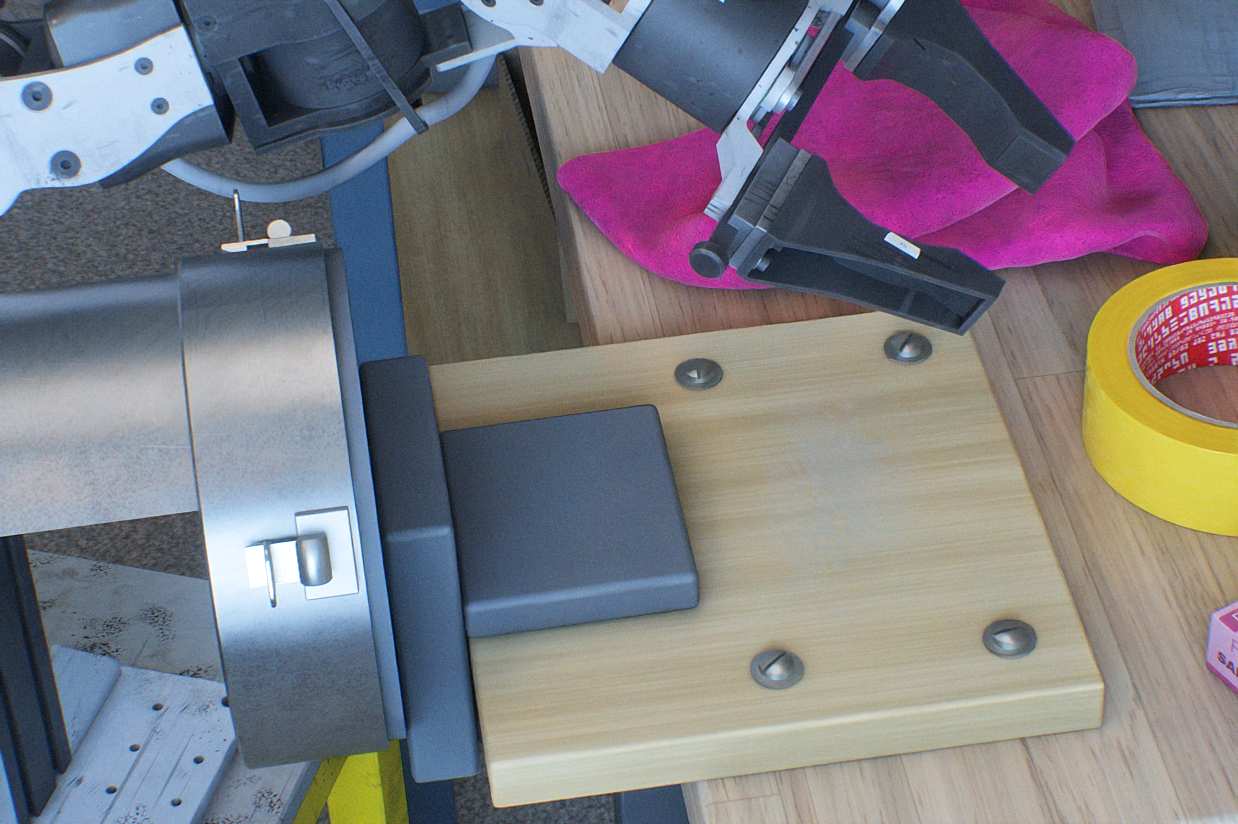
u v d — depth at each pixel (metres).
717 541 1.018
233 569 0.914
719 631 0.985
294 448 0.917
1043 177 1.085
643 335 1.136
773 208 1.011
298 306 0.941
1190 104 1.235
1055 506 1.055
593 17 1.027
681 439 1.059
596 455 1.029
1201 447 1.020
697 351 1.096
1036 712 0.963
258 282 0.952
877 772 0.962
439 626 0.979
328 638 0.925
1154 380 1.101
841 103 1.221
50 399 0.925
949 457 1.046
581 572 0.985
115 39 1.022
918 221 1.155
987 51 1.084
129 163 1.038
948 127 1.194
